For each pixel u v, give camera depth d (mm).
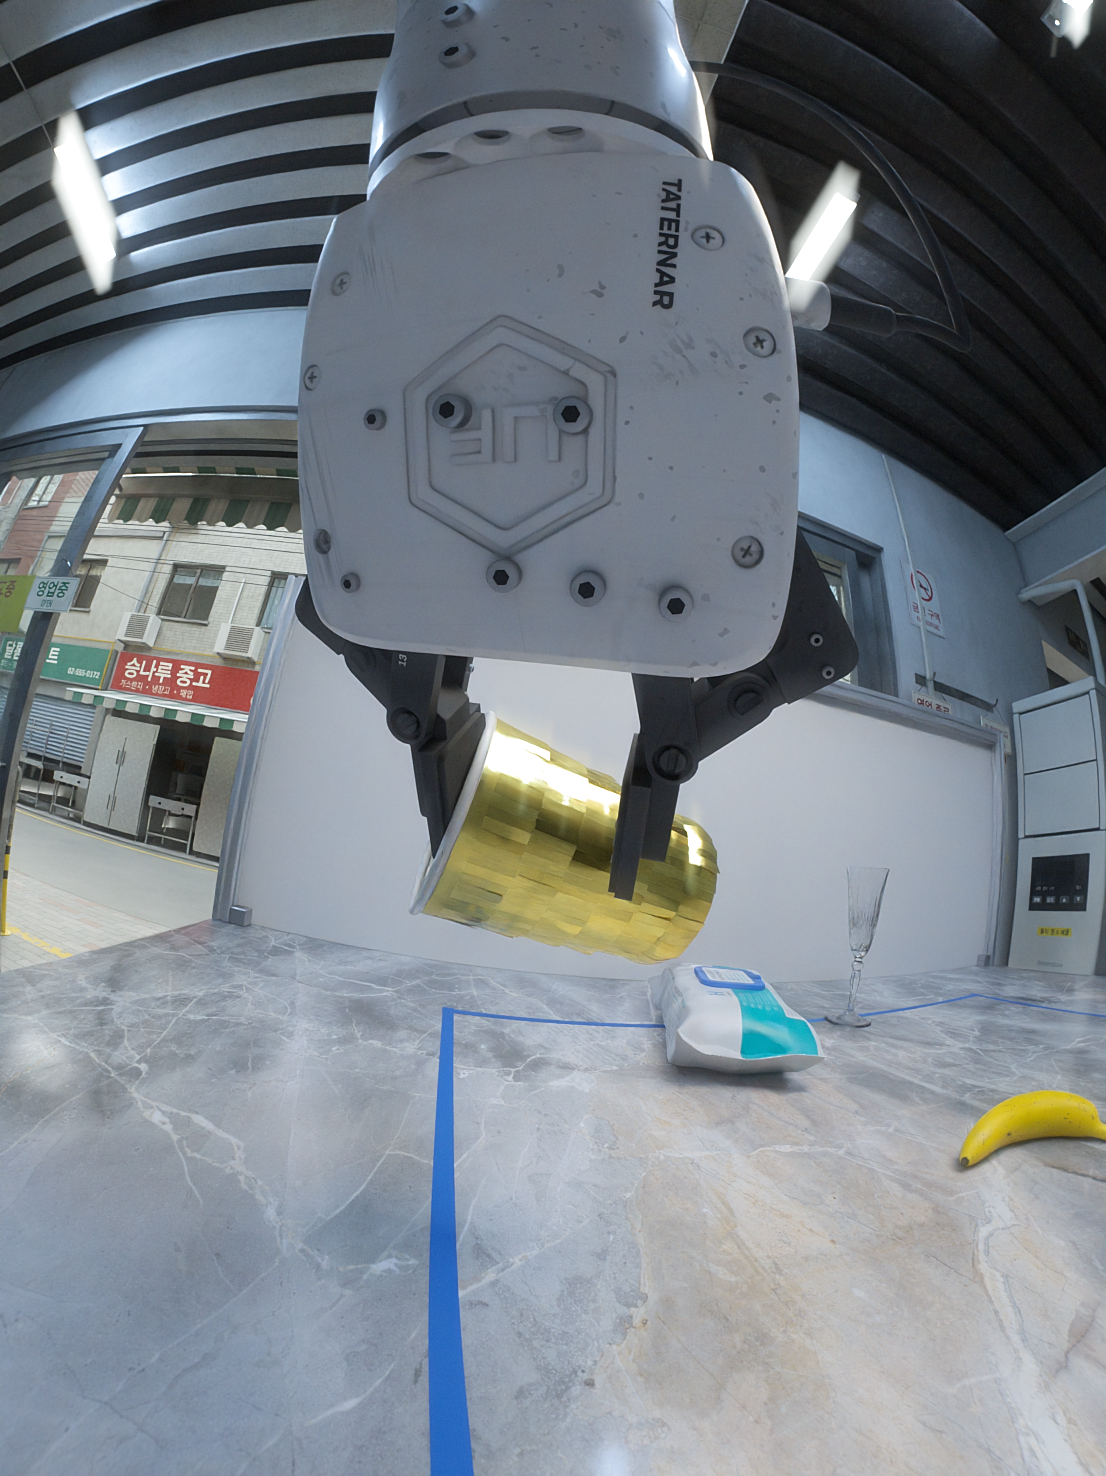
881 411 1359
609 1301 128
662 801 122
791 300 63
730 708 104
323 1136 236
